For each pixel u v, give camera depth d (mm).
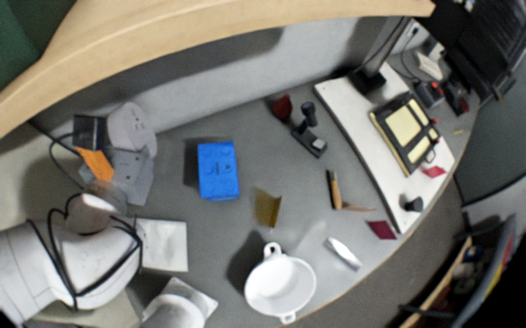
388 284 743
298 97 609
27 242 58
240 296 305
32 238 66
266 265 346
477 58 161
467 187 891
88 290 66
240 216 419
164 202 434
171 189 454
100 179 227
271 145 521
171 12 65
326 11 92
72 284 62
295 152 508
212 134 541
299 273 326
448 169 402
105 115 395
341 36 502
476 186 759
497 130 533
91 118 183
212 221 412
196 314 229
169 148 517
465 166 954
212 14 72
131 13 68
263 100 603
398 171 431
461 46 207
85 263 86
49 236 78
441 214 958
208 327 247
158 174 475
